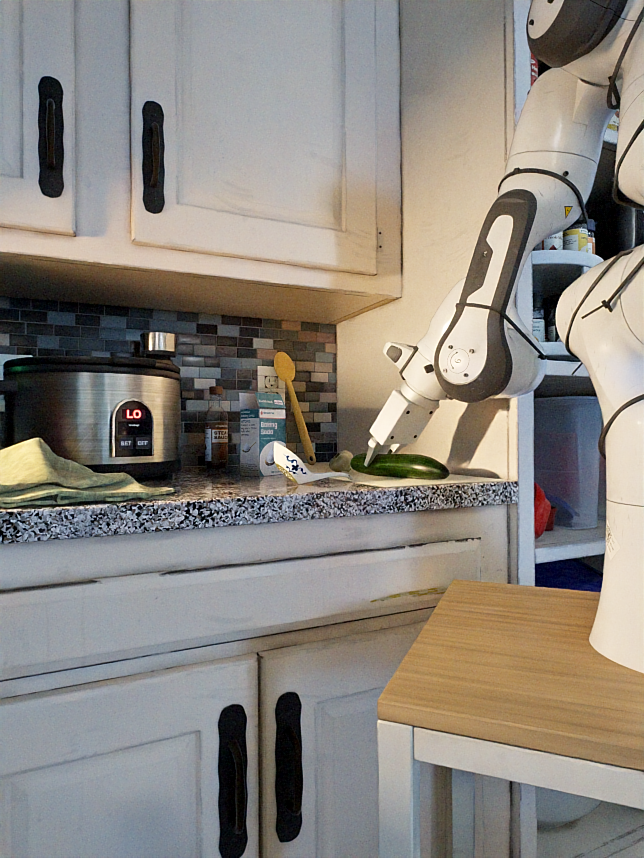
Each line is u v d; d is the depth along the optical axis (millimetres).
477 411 938
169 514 627
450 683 455
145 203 908
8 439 837
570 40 563
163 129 923
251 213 994
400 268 1144
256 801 674
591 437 1088
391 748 424
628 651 484
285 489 743
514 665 489
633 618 485
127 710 611
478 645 535
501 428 886
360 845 735
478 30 931
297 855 696
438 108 1032
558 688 444
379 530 773
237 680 665
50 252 868
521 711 408
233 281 1015
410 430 890
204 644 651
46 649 575
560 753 379
